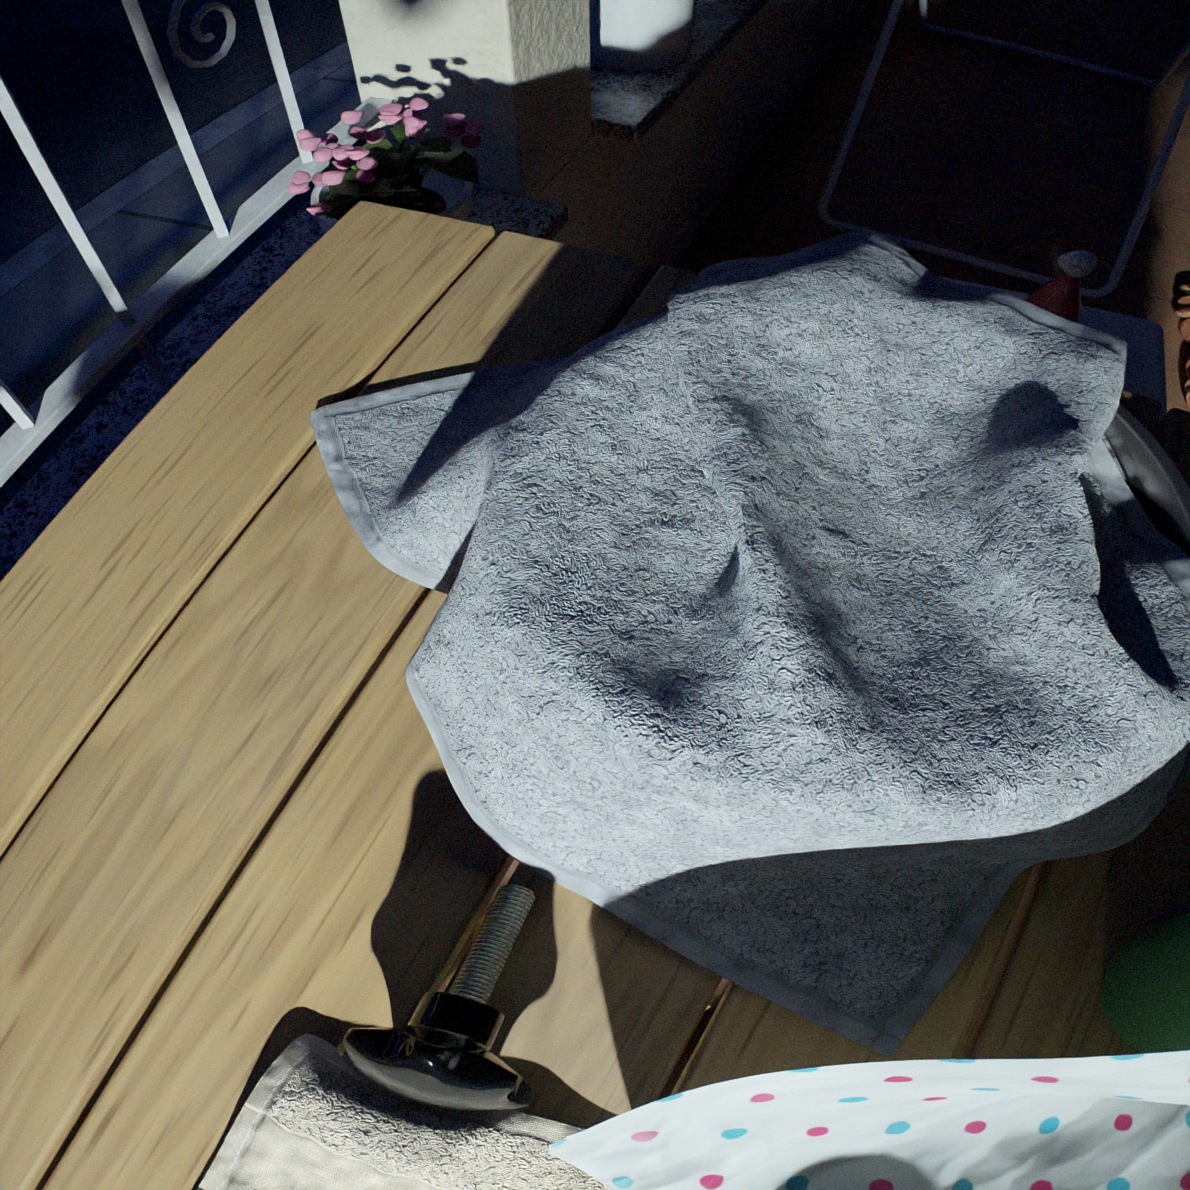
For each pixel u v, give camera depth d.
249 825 0.357
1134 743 0.281
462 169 0.730
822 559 0.323
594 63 1.048
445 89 0.832
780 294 0.365
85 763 0.369
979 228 1.580
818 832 0.290
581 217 1.090
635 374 0.359
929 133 1.723
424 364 0.470
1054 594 0.298
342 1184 0.284
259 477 0.438
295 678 0.388
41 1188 0.293
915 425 0.365
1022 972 0.326
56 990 0.322
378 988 0.327
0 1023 0.315
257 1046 0.315
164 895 0.343
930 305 0.376
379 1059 0.272
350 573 0.412
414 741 0.375
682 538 0.337
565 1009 0.323
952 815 0.277
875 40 1.907
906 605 0.323
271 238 0.898
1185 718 0.286
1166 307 1.491
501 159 0.893
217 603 0.405
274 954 0.332
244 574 0.412
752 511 0.310
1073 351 0.359
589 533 0.330
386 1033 0.278
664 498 0.343
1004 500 0.325
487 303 0.491
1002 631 0.311
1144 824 0.308
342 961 0.331
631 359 0.361
